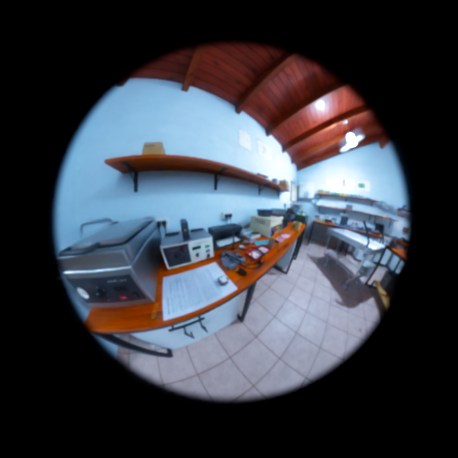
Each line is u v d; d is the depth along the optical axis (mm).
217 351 240
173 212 583
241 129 746
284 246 598
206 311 203
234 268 404
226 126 638
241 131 754
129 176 316
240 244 617
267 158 1133
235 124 686
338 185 1277
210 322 313
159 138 359
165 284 251
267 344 271
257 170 1042
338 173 1182
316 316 348
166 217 553
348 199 1093
